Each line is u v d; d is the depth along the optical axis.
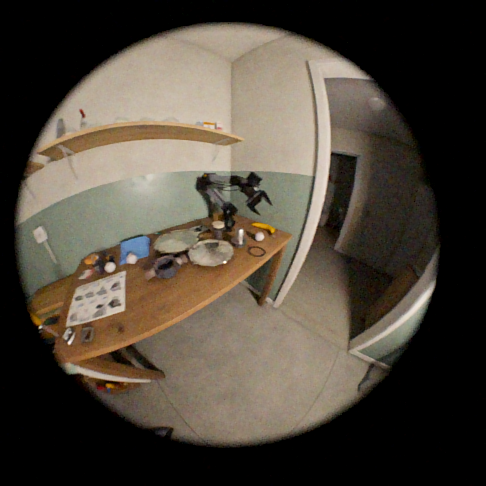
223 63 0.345
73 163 0.208
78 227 0.342
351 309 0.763
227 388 0.387
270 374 0.461
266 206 0.825
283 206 0.721
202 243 0.566
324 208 3.305
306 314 0.902
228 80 0.491
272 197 0.762
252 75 0.376
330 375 0.280
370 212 1.156
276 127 0.527
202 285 0.363
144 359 0.483
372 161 0.809
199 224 0.834
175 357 0.577
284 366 0.499
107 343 0.123
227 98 0.602
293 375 0.408
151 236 0.664
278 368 0.495
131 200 0.551
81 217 0.346
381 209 0.948
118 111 0.249
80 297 0.194
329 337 0.601
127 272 0.374
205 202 0.930
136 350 0.529
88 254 0.419
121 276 0.347
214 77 0.422
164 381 0.367
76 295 0.190
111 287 0.288
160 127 0.365
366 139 0.713
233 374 0.492
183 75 0.310
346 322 0.657
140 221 0.636
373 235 1.177
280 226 0.786
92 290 0.245
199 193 0.862
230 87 0.546
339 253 1.799
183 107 0.476
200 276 0.399
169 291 0.329
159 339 0.691
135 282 0.337
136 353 0.504
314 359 0.473
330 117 0.866
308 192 0.562
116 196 0.477
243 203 0.988
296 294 1.156
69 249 0.309
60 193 0.201
